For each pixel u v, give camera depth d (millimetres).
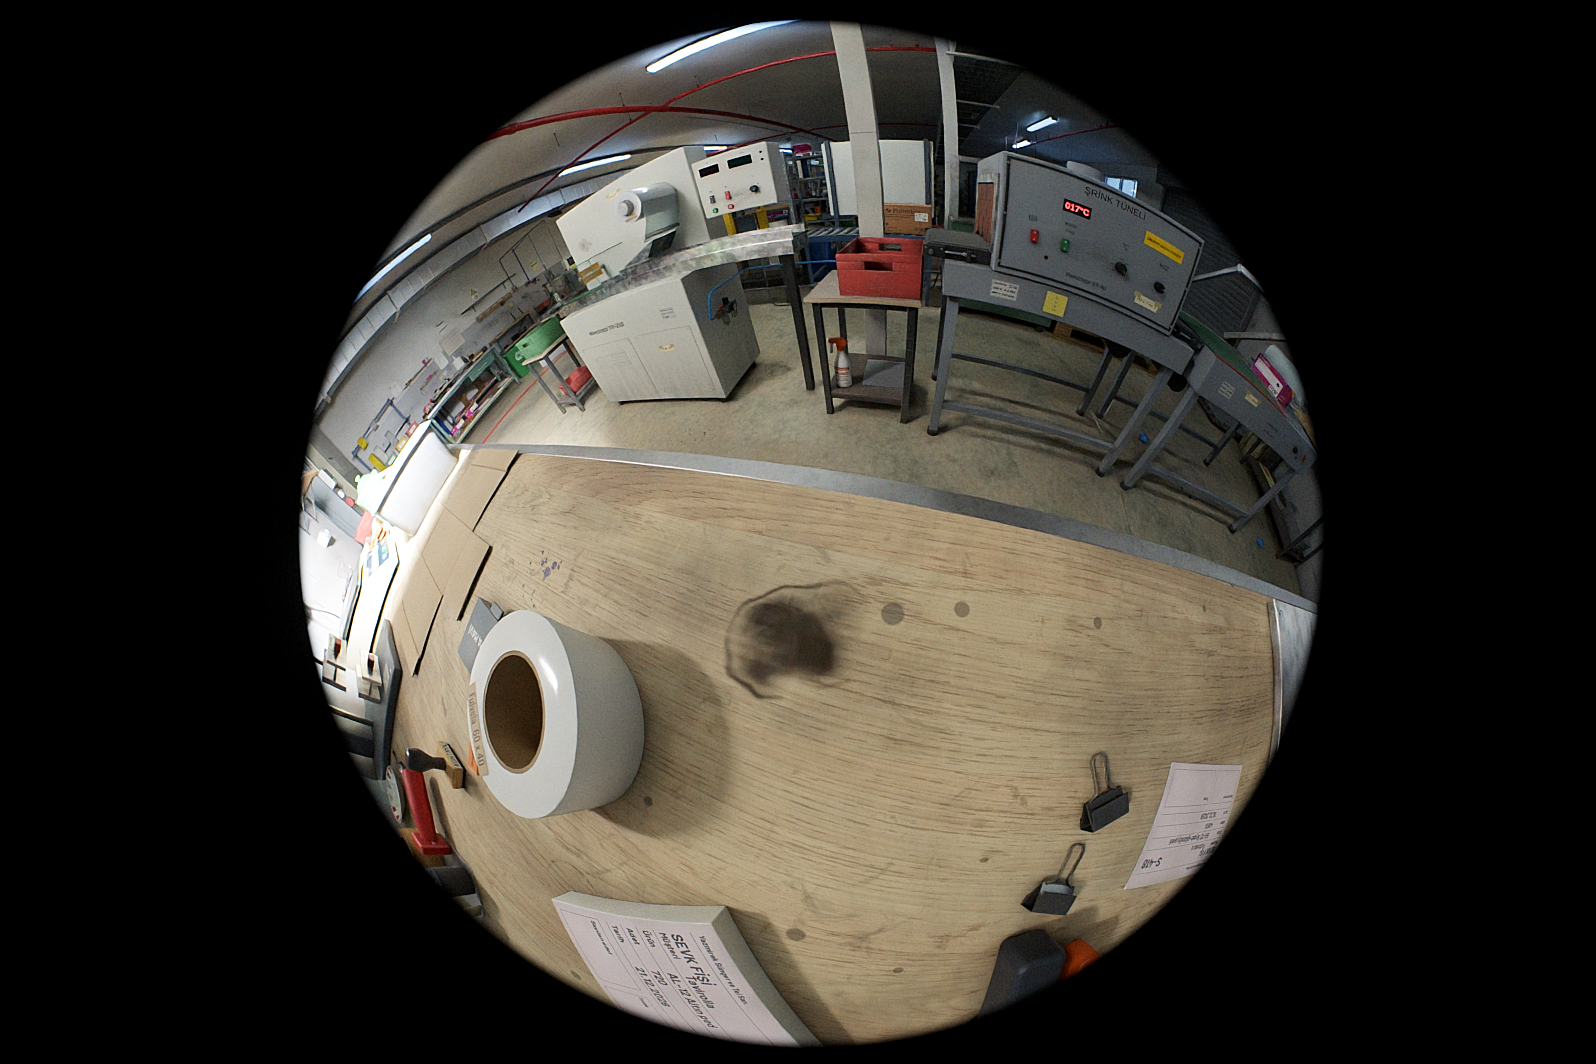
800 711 172
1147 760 103
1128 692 134
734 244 957
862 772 149
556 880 99
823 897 108
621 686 171
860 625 194
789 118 2411
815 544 226
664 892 109
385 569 297
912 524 224
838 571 214
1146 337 551
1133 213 259
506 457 377
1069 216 395
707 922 85
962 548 209
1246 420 408
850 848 125
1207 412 1258
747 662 191
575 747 112
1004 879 94
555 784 100
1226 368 366
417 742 147
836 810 139
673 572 230
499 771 100
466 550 292
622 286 1169
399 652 223
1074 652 159
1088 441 1055
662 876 116
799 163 2468
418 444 343
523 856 105
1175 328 472
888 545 218
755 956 81
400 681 195
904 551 214
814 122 2799
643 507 268
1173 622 144
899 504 233
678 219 983
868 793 142
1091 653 155
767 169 715
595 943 59
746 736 167
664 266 1061
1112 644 154
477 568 264
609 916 78
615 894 103
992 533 211
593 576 239
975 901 90
